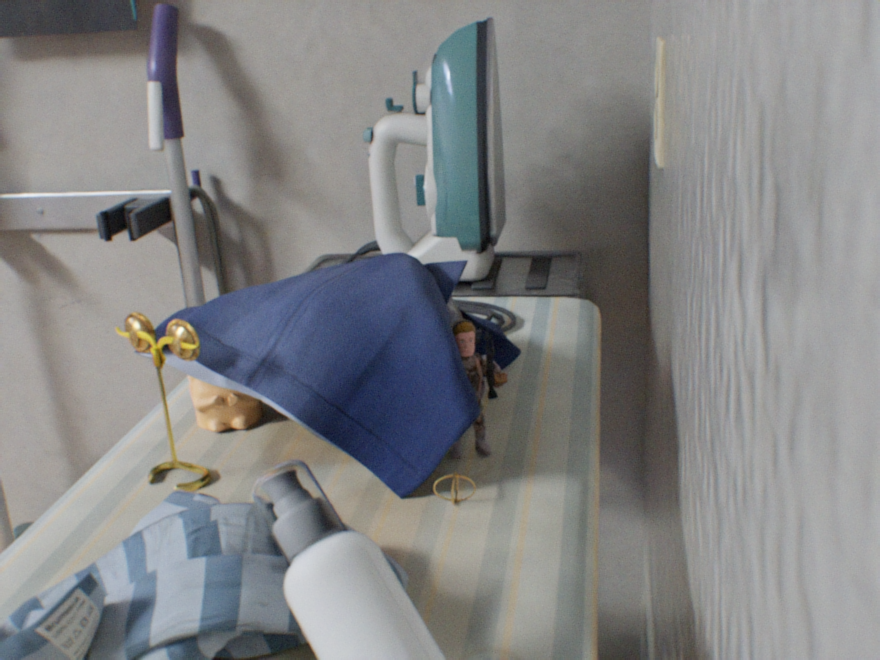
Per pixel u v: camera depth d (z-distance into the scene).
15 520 1.513
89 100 1.251
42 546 0.594
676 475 0.716
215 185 1.265
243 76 1.208
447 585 0.530
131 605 0.436
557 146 1.178
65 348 1.388
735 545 0.393
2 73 1.256
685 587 0.636
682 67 0.660
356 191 1.238
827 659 0.231
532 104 1.165
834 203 0.224
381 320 0.637
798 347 0.265
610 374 1.272
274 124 1.223
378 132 1.060
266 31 1.184
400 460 0.628
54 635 0.413
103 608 0.447
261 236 1.280
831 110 0.227
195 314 0.694
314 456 0.685
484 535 0.576
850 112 0.209
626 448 1.306
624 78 1.138
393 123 1.053
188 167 1.262
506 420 0.726
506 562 0.548
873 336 0.191
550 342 0.879
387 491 0.632
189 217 1.203
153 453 0.707
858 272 0.203
